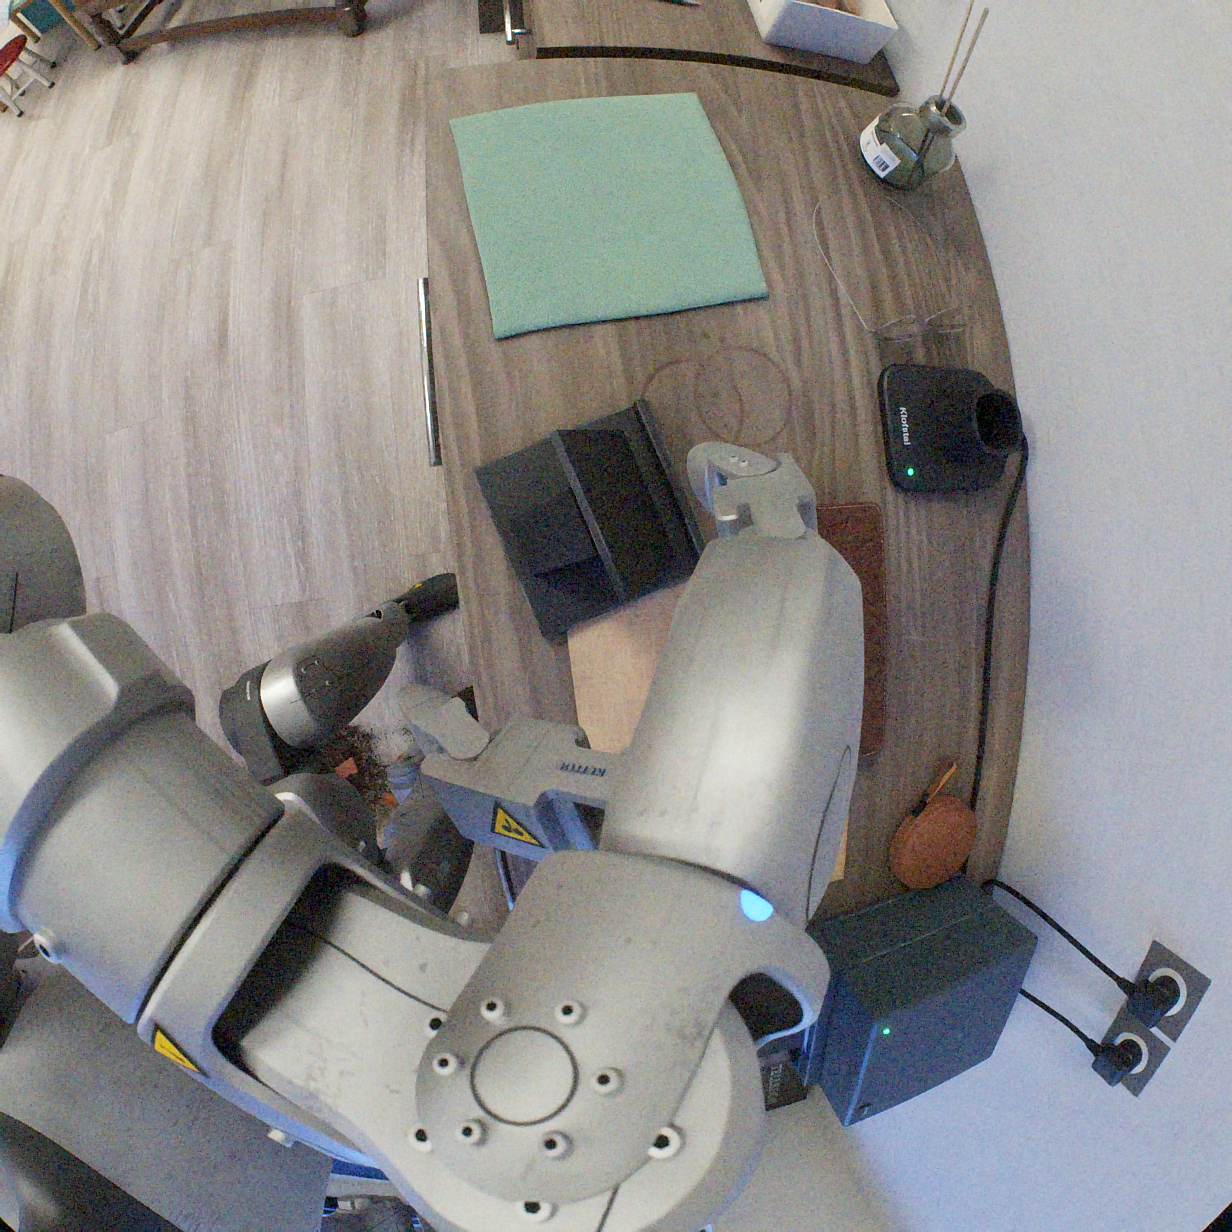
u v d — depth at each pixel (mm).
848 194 379
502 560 386
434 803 652
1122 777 338
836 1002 388
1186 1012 206
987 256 401
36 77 622
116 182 885
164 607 1083
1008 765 471
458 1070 57
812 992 72
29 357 921
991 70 289
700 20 382
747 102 358
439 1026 66
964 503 426
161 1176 98
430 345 445
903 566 425
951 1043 349
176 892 62
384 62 957
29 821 50
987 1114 418
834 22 343
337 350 1069
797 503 144
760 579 115
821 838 94
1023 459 425
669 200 363
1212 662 250
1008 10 226
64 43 667
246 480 1078
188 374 1022
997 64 278
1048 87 243
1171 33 103
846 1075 358
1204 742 254
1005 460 410
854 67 407
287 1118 56
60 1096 87
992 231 388
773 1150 862
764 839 85
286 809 422
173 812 69
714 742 95
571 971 67
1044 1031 373
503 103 336
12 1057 81
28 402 941
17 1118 65
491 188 344
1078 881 376
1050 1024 367
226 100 902
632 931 71
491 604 389
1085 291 310
